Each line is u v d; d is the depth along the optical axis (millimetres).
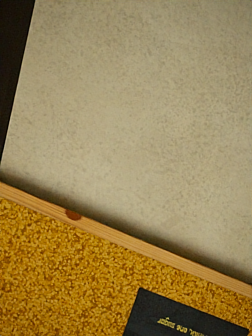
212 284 1254
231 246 1292
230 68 1300
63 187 1186
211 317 1252
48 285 1153
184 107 1266
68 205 1188
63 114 1189
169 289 1226
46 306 1151
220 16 1295
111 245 1191
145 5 1245
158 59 1251
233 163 1297
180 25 1267
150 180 1240
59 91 1187
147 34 1245
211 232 1279
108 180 1213
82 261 1173
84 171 1199
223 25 1297
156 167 1245
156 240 1241
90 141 1204
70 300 1165
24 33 72
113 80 1221
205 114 1280
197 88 1276
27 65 1170
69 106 1193
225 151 1292
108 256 1189
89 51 1207
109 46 1220
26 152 1166
